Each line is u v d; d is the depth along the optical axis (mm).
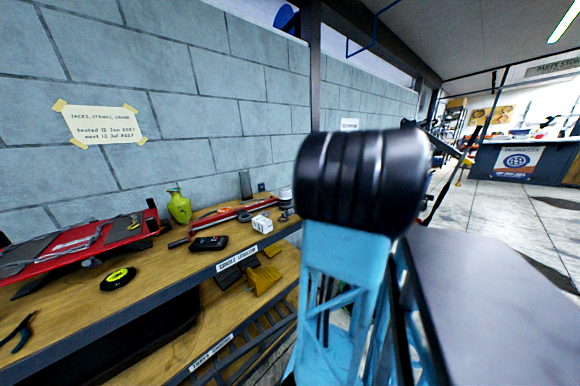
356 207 128
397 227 122
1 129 509
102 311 374
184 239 604
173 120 778
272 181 1255
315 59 1232
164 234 696
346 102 1625
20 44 497
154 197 801
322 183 136
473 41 2180
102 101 625
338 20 1330
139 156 730
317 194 140
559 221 1988
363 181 120
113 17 596
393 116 2465
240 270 908
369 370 410
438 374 106
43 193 588
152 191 790
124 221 593
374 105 2006
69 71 563
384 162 116
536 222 2003
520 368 96
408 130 125
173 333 561
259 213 823
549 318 120
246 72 941
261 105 1049
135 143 712
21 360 296
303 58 1172
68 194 625
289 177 1362
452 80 3712
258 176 1162
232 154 1002
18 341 325
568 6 1647
